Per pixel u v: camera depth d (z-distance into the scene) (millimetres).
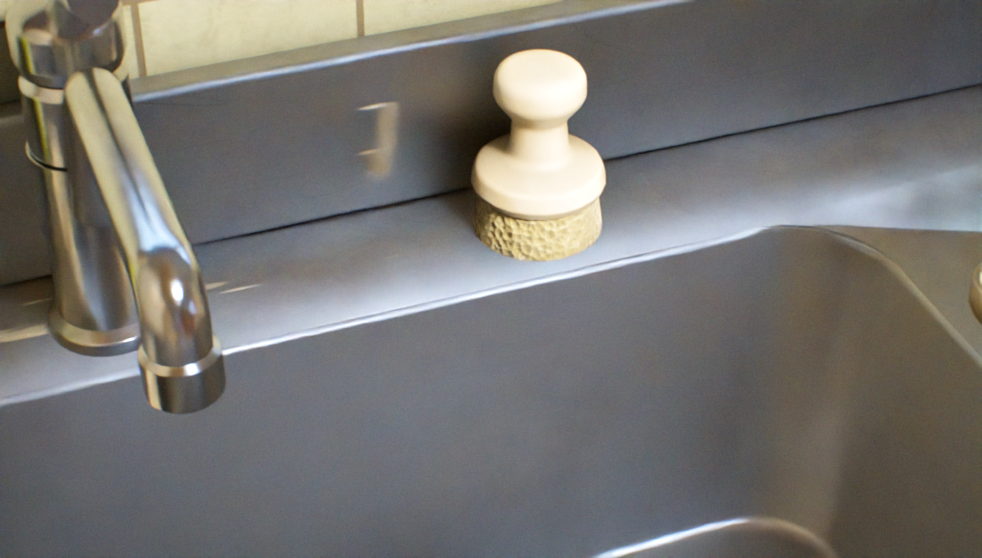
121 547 777
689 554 894
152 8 744
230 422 763
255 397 760
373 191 817
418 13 794
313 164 797
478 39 791
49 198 695
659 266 805
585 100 832
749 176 850
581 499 865
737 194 837
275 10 766
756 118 877
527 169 781
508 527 857
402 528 832
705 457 882
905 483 813
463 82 801
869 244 806
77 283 720
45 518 753
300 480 794
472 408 809
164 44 756
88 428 737
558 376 817
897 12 871
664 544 898
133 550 780
